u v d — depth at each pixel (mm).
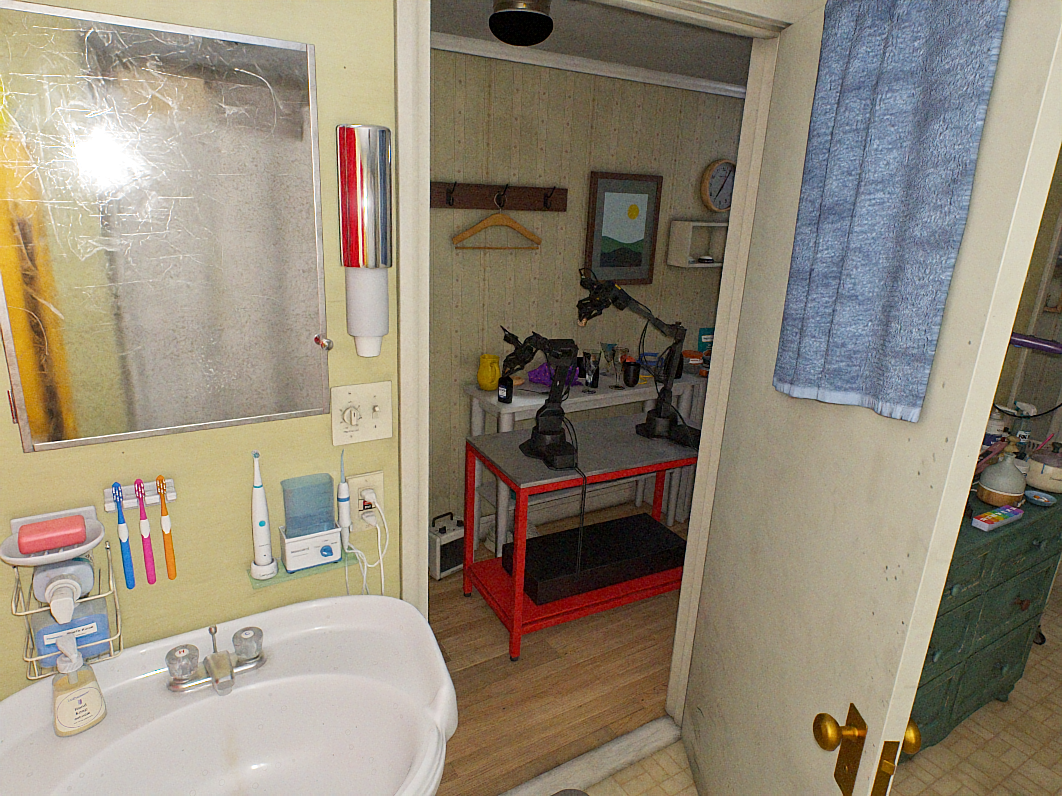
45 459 1000
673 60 2795
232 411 1097
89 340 965
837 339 1113
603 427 2807
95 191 921
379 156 1045
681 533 3435
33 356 936
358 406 1232
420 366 1268
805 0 1514
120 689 1096
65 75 870
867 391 1081
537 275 3040
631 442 2653
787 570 1377
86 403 985
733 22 1495
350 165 1038
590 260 3141
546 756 2044
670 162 3261
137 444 1060
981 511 1942
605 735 2134
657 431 2717
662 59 2785
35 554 958
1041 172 772
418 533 1369
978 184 850
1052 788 2019
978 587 1891
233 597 1213
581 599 2582
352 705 1150
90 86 887
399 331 1226
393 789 1064
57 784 924
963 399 860
